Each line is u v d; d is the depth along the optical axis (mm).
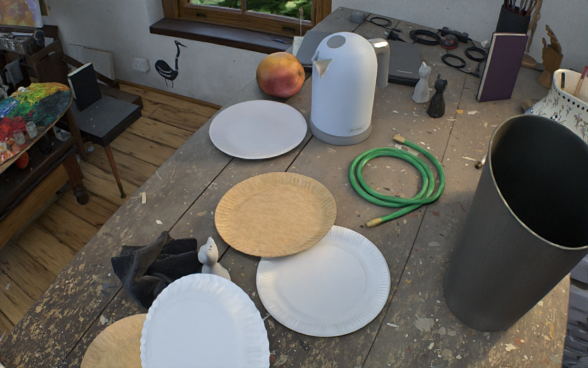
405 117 1052
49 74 2055
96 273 720
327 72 856
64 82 2183
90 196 1914
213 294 559
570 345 953
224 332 532
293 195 852
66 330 631
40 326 631
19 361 576
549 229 613
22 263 1616
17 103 1501
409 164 925
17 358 579
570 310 839
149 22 2214
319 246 767
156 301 614
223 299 551
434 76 1210
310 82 1168
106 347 611
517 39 982
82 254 749
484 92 1092
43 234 1740
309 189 856
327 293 696
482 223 506
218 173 907
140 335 634
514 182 637
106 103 1837
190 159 940
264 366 505
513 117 557
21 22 1866
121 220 812
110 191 1938
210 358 529
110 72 2558
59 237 1731
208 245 641
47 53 1985
